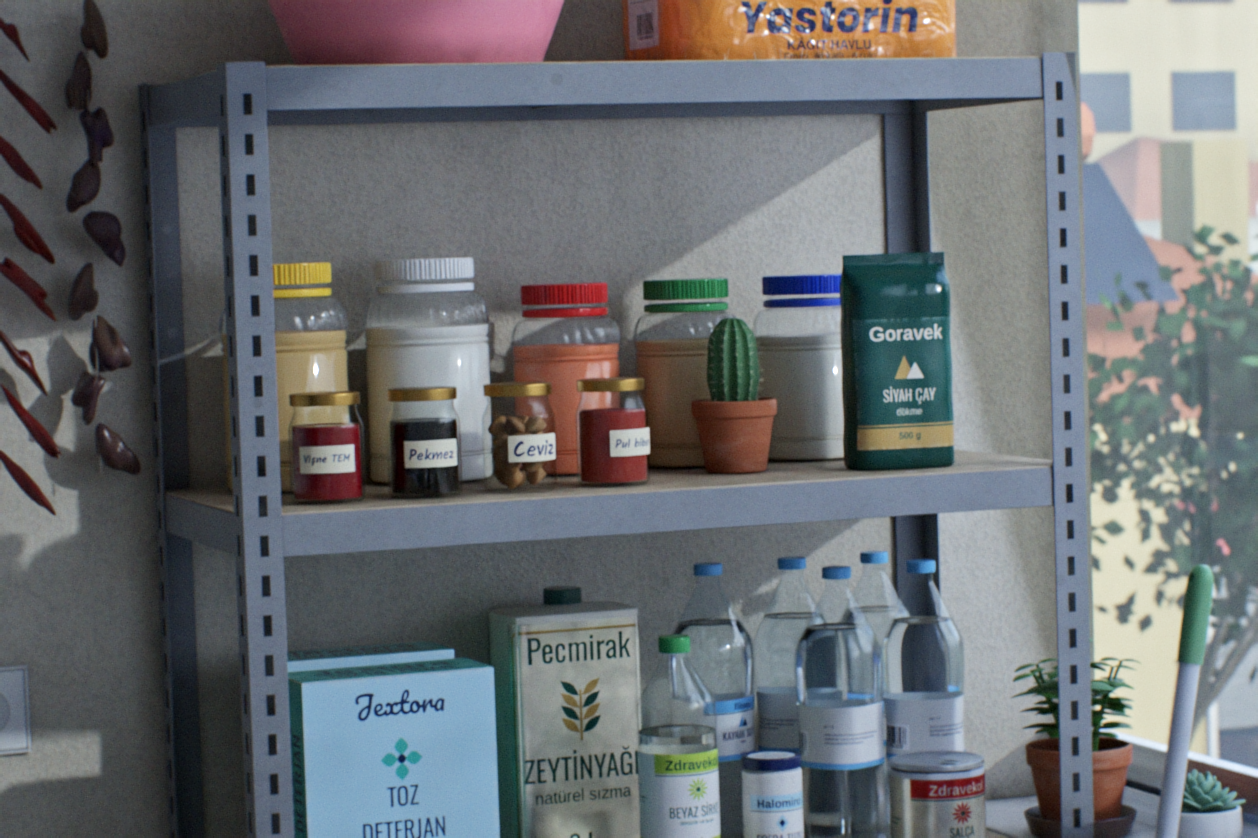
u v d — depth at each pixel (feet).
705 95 10.500
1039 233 12.387
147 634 11.231
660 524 10.507
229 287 10.023
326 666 10.950
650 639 11.893
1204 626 10.605
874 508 10.775
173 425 11.212
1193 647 10.596
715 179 11.907
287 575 11.399
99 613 11.168
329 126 11.384
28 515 11.068
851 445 11.051
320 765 10.401
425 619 11.585
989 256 12.316
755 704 12.052
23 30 10.991
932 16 11.147
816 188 12.052
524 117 11.608
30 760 11.105
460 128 11.554
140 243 11.165
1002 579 12.393
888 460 11.005
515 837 11.279
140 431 11.193
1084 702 11.076
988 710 12.396
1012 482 10.952
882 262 11.081
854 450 11.030
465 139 11.563
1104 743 11.780
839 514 10.730
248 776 10.111
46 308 10.913
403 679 10.497
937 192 12.228
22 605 11.073
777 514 10.652
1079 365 11.014
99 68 11.089
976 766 11.020
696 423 11.140
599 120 11.738
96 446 11.001
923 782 10.974
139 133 11.147
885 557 11.807
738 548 12.001
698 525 10.554
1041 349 12.411
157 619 11.241
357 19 10.376
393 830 10.505
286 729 10.086
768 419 11.081
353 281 11.439
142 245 11.168
